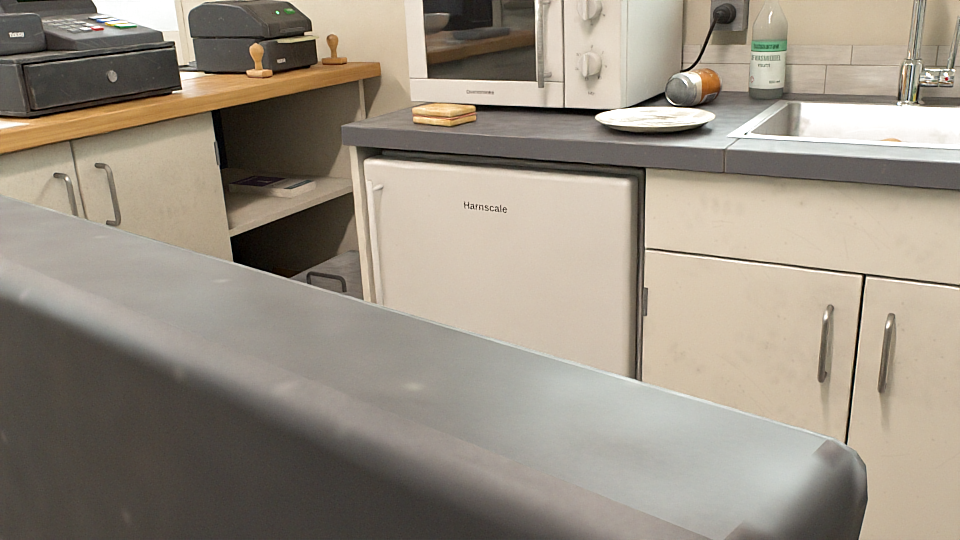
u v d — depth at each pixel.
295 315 0.210
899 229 1.209
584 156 1.391
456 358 0.184
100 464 0.224
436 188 1.573
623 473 0.136
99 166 1.577
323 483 0.160
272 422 0.167
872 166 1.183
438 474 0.141
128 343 0.200
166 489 0.203
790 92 1.768
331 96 2.308
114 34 1.665
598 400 0.164
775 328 1.343
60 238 0.283
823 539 0.130
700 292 1.387
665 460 0.140
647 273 1.423
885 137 1.576
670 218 1.373
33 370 0.239
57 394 0.232
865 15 1.673
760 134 1.445
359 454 0.152
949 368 1.234
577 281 1.487
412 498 0.144
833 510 0.134
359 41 2.278
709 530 0.120
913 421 1.283
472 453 0.142
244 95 1.842
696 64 1.784
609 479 0.134
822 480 0.137
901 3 1.637
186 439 0.191
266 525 0.177
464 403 0.161
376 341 0.193
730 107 1.625
